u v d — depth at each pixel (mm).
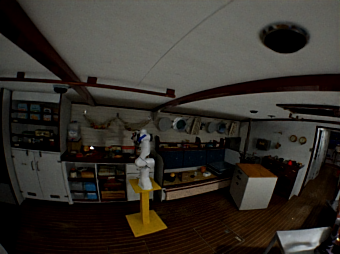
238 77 773
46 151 1302
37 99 1163
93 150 2116
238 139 4147
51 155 1338
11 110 912
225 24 314
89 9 222
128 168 2026
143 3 239
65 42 360
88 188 1757
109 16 272
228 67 643
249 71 649
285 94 956
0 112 693
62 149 1526
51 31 259
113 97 1718
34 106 1212
